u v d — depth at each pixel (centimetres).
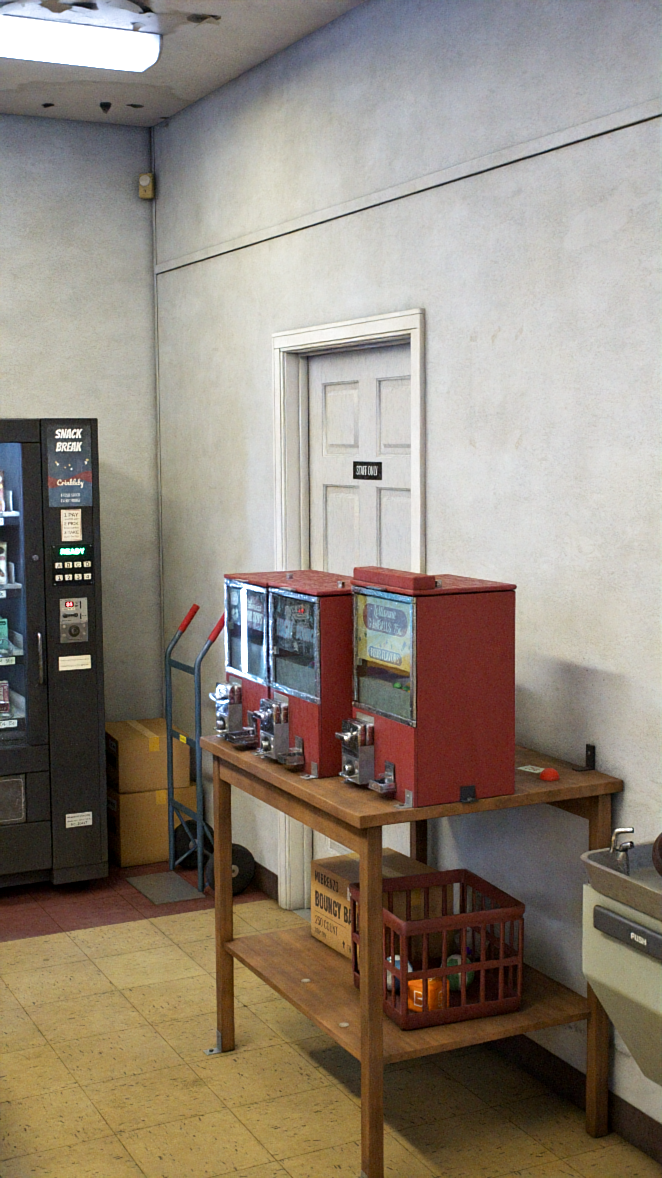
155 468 637.0
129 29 475.3
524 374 379.1
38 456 528.6
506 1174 340.5
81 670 542.9
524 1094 381.8
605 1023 355.7
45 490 530.9
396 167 434.1
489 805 332.6
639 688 342.8
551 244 365.3
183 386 604.8
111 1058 406.1
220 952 406.3
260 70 518.7
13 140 597.5
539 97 366.8
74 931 511.6
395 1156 349.4
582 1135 359.2
